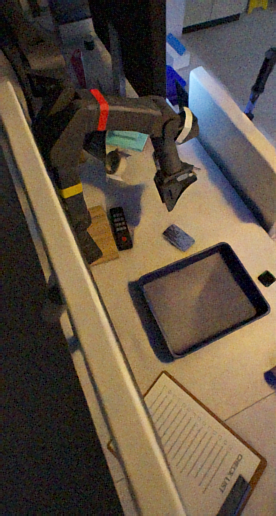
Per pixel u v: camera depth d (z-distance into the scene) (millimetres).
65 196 644
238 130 817
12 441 1530
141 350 740
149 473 176
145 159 1023
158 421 668
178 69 1652
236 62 3004
